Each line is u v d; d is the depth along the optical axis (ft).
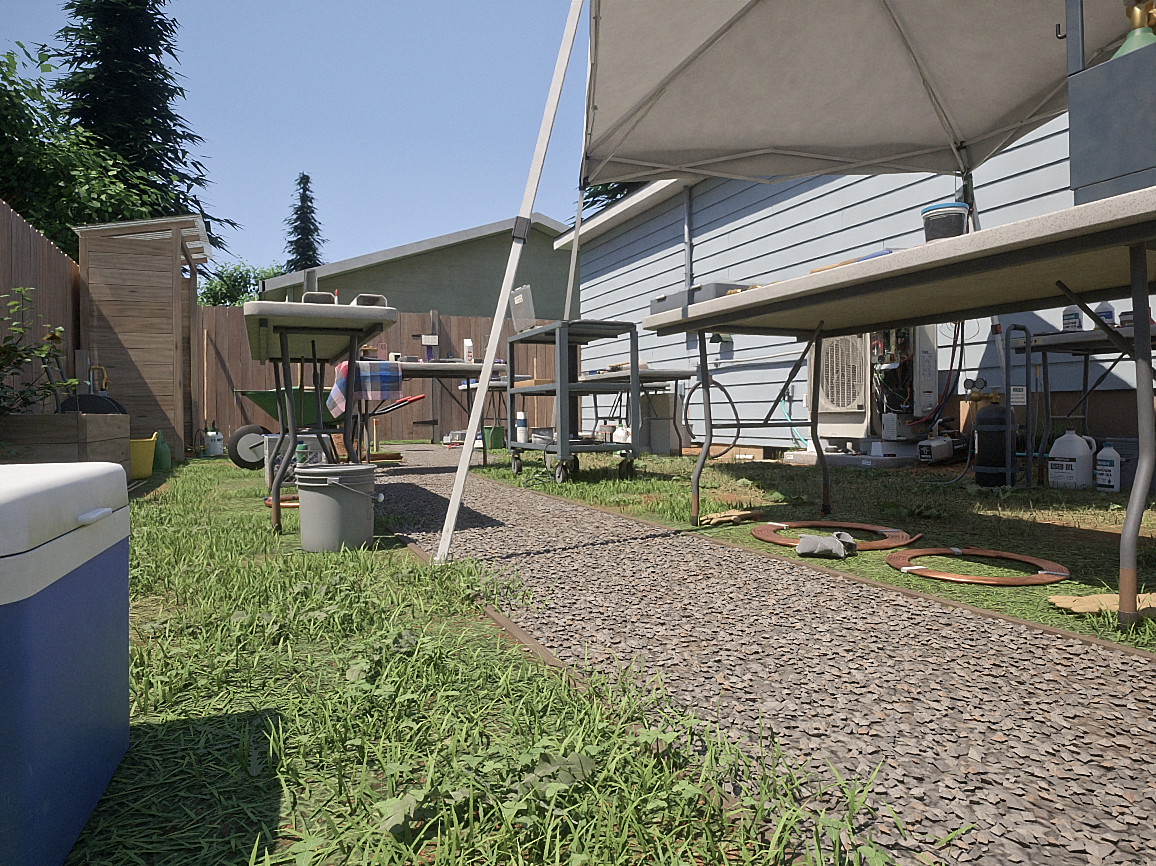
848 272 5.492
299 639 4.078
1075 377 13.858
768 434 22.454
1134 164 4.112
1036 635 3.931
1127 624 3.787
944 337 16.572
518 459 14.457
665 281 27.987
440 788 2.298
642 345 29.756
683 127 14.142
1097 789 2.318
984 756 2.604
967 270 4.708
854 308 6.918
